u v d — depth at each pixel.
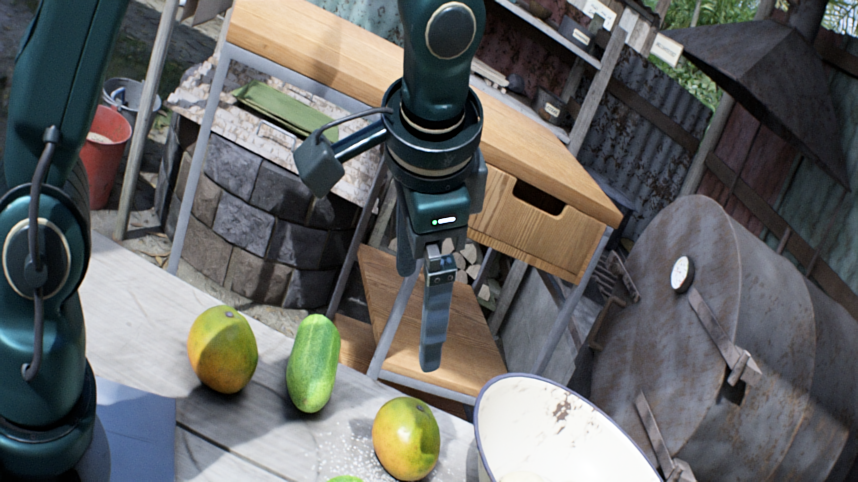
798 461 1.308
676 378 1.363
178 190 2.240
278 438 0.623
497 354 1.857
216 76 1.165
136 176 2.070
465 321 1.916
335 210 2.306
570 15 2.969
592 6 4.199
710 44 2.178
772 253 1.405
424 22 0.337
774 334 1.253
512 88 2.925
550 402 0.776
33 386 0.317
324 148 0.382
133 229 2.235
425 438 0.647
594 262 1.579
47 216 0.291
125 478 0.466
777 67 1.936
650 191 3.294
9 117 0.264
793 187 2.443
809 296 1.363
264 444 0.606
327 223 2.308
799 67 2.000
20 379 0.311
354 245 1.938
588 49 2.722
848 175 2.107
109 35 0.270
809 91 1.992
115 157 2.132
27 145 0.274
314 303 2.473
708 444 1.264
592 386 1.728
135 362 0.587
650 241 1.667
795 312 1.303
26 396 0.317
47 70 0.258
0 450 0.311
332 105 2.992
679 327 1.415
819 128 1.966
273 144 2.293
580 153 3.213
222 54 1.151
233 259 2.245
